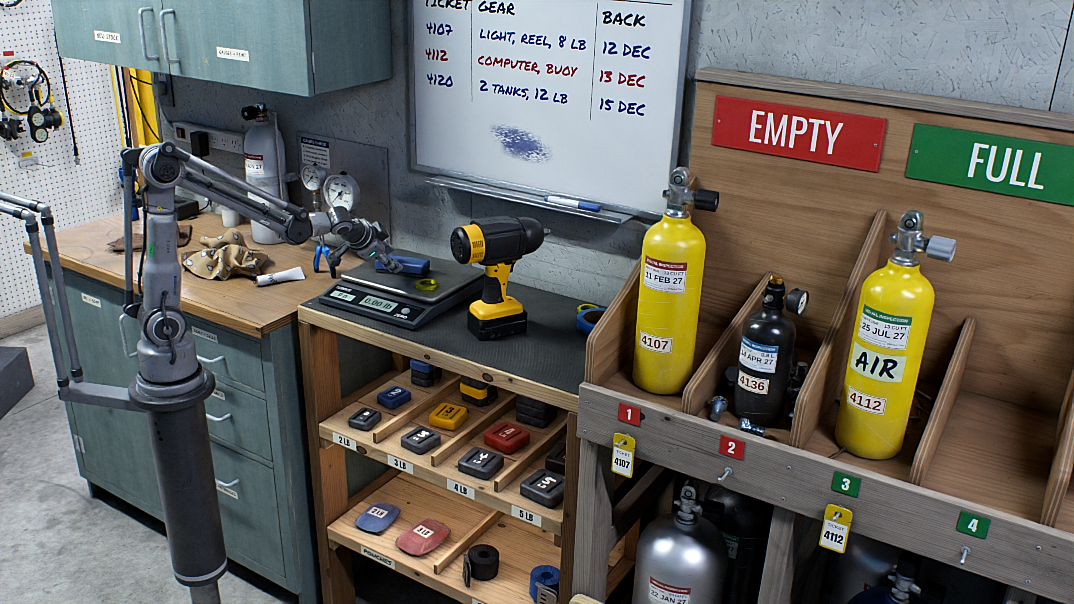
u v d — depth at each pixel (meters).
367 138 2.405
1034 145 1.525
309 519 2.421
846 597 1.831
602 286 2.163
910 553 1.568
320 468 2.290
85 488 3.005
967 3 1.560
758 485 1.536
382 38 2.223
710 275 1.940
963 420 1.629
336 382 2.262
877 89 1.668
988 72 1.578
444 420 2.218
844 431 1.517
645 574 1.802
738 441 1.526
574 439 1.811
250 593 2.577
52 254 1.766
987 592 1.896
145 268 1.730
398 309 2.053
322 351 2.190
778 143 1.763
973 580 1.904
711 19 1.812
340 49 2.111
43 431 3.315
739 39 1.795
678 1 1.823
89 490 2.957
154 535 2.797
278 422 2.233
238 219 2.740
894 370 1.430
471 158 2.229
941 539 1.390
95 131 4.162
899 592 1.589
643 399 1.672
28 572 2.619
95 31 2.404
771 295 1.524
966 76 1.599
